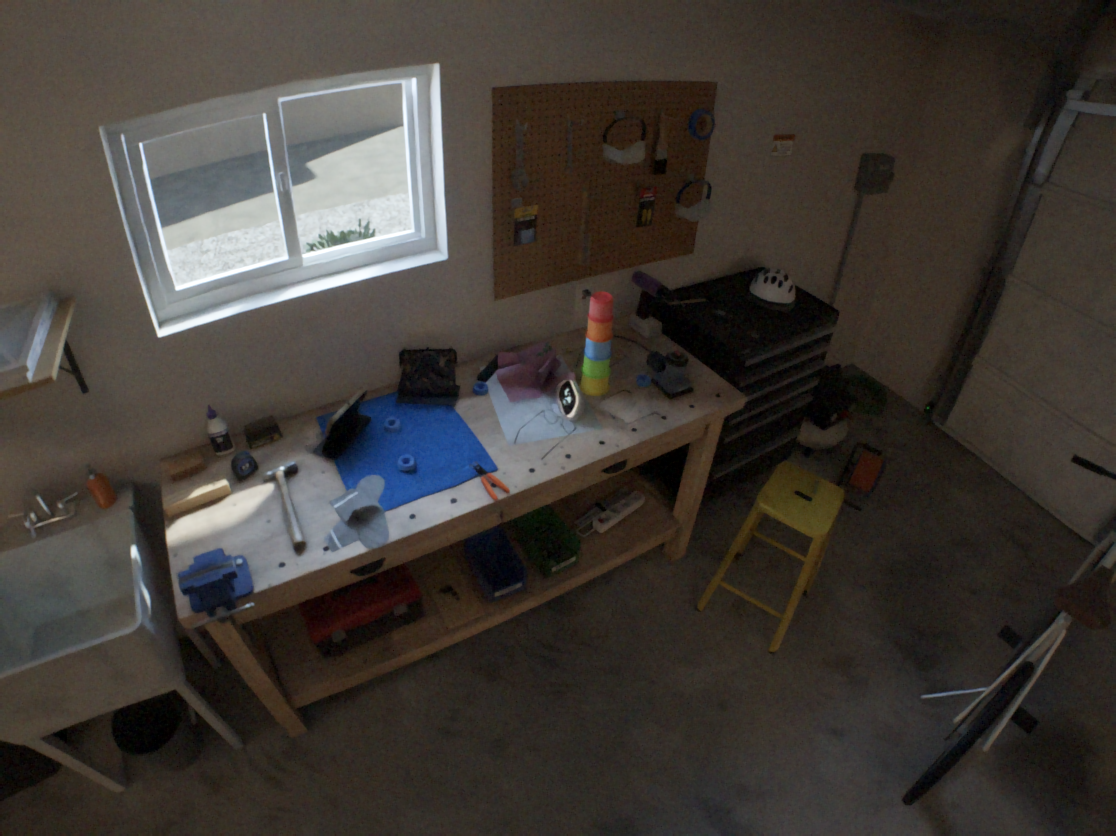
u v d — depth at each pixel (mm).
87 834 1463
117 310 1362
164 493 1545
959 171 2715
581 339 2242
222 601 1209
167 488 1561
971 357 2966
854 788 1695
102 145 1128
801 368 2428
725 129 2126
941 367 3221
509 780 1779
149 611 1352
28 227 1119
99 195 1185
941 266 3023
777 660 2145
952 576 2419
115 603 1614
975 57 2390
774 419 2566
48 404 1361
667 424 1866
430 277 1853
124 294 1353
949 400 3177
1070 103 2054
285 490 1560
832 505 1934
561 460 1727
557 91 1679
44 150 1058
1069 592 1308
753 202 2435
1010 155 2425
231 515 1503
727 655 2172
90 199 1176
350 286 1724
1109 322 2231
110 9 988
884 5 2158
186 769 1666
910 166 2962
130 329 1411
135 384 1498
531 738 1907
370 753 1821
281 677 1782
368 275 1750
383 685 2038
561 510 2440
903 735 1834
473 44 1491
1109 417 2327
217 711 1866
